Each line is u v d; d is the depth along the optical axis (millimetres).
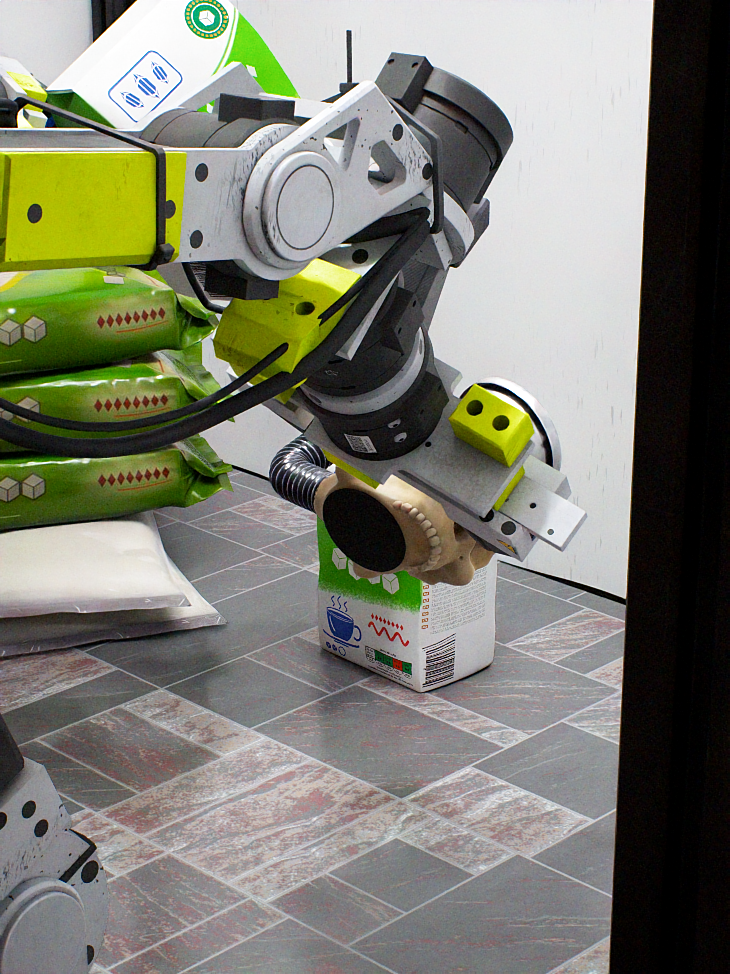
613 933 404
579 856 1238
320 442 983
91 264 744
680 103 347
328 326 854
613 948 405
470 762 1347
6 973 778
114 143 789
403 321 868
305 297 854
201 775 1330
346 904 1188
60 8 1776
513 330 1595
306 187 806
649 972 401
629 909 400
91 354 1538
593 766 1342
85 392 1534
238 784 1319
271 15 1696
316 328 844
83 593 1507
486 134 905
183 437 828
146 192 751
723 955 386
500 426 957
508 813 1286
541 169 1540
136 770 1336
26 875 789
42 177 714
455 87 896
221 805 1294
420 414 929
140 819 1278
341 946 1148
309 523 1734
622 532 1577
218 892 1200
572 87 1506
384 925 1168
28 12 1754
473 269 1609
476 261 1605
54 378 1532
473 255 1605
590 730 1389
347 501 1067
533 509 971
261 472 1841
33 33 1763
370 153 835
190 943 1151
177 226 767
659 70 349
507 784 1320
